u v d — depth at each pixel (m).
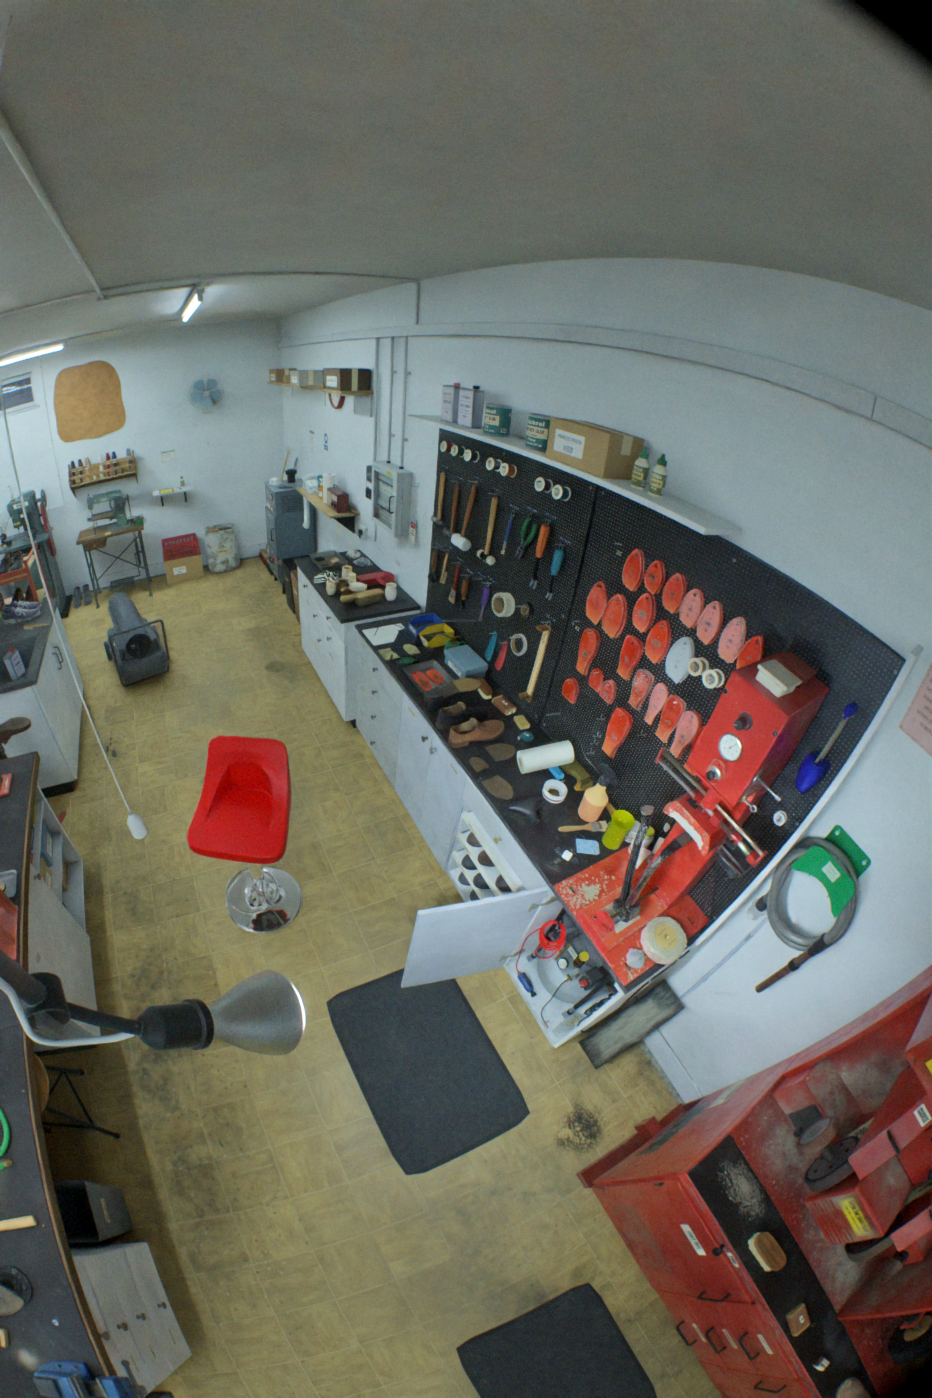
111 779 3.036
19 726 2.135
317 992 2.059
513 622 2.184
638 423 1.272
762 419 0.878
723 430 1.005
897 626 0.693
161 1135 1.486
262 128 0.445
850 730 0.850
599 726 1.806
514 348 1.645
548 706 2.086
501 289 1.558
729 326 0.834
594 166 0.478
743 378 0.875
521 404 1.739
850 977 0.844
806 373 0.677
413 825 2.817
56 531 4.664
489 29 0.166
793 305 0.631
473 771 1.971
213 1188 1.335
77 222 0.713
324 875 2.557
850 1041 0.706
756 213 0.404
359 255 1.504
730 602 1.145
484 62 0.238
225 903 2.405
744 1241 0.537
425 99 0.354
